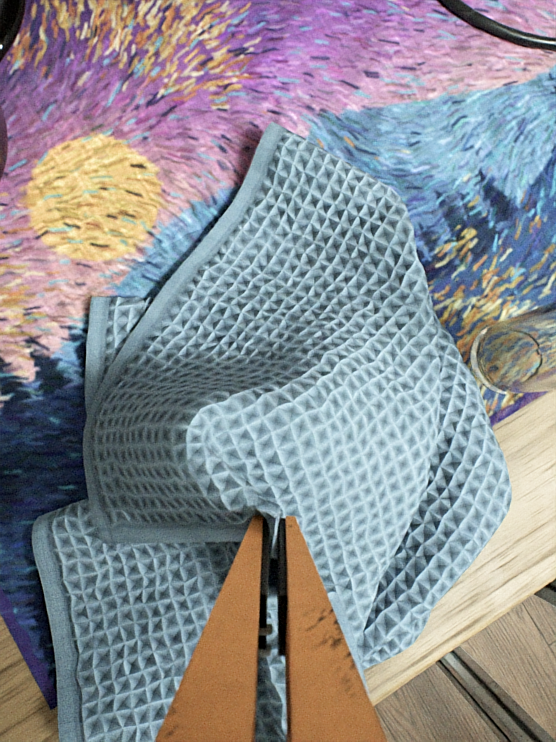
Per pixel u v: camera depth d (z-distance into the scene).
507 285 0.260
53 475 0.232
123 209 0.249
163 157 0.253
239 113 0.259
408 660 0.236
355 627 0.212
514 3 0.279
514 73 0.274
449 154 0.266
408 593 0.215
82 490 0.232
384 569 0.216
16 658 0.223
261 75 0.263
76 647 0.221
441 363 0.230
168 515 0.190
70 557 0.222
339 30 0.269
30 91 0.252
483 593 0.242
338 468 0.193
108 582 0.223
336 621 0.115
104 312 0.237
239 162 0.256
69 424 0.235
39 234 0.244
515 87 0.274
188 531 0.187
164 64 0.259
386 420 0.206
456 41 0.274
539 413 0.255
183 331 0.232
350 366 0.204
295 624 0.114
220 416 0.171
